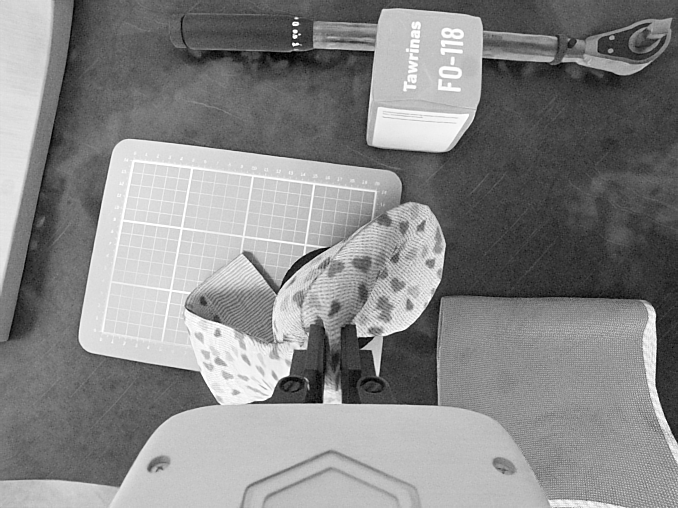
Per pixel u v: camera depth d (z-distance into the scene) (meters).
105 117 0.325
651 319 0.276
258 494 0.082
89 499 1.150
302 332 0.199
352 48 0.311
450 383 0.289
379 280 0.224
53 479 0.299
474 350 0.290
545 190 0.305
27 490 1.160
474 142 0.311
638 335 0.282
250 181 0.312
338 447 0.095
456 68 0.243
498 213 0.305
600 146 0.307
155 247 0.310
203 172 0.314
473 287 0.300
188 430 0.101
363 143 0.315
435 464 0.091
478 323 0.288
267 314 0.293
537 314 0.285
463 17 0.246
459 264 0.302
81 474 0.298
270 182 0.311
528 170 0.307
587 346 0.286
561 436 0.282
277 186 0.311
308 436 0.099
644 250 0.298
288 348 0.203
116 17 0.334
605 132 0.308
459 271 0.302
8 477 0.300
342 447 0.095
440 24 0.246
